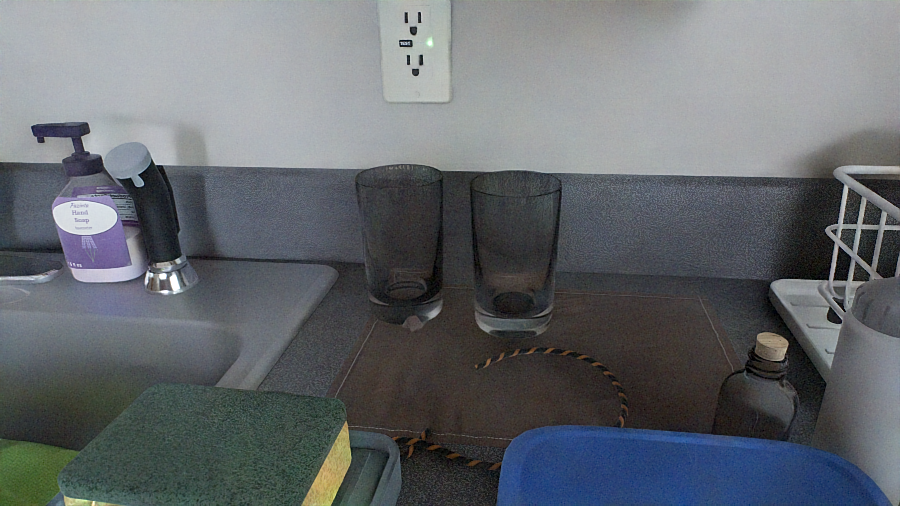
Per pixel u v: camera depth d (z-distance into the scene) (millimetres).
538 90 592
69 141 687
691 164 600
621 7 553
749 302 570
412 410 433
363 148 641
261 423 253
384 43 590
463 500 357
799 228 587
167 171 663
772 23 541
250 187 653
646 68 571
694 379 460
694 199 591
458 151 628
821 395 441
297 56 612
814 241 590
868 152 572
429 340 518
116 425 254
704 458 301
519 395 447
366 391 455
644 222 607
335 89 620
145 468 231
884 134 564
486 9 570
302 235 667
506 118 607
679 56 562
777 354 316
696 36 554
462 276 634
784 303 526
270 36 608
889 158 572
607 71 576
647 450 307
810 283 564
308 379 472
